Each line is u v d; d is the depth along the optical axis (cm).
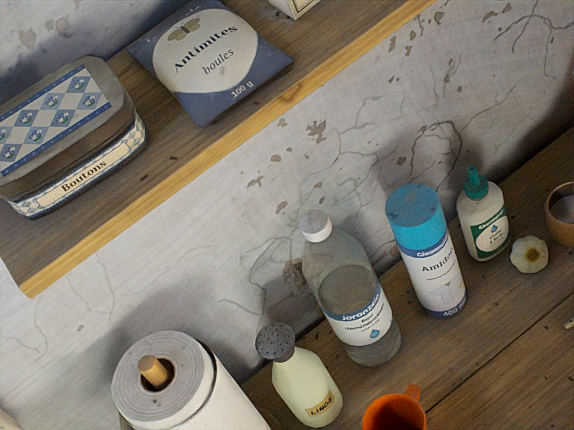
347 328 110.6
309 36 75.8
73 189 72.2
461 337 117.7
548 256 120.6
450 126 117.7
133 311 104.8
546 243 121.8
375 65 103.0
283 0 76.4
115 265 98.9
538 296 117.7
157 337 100.8
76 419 110.4
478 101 117.8
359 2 76.4
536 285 118.7
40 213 72.5
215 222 103.7
